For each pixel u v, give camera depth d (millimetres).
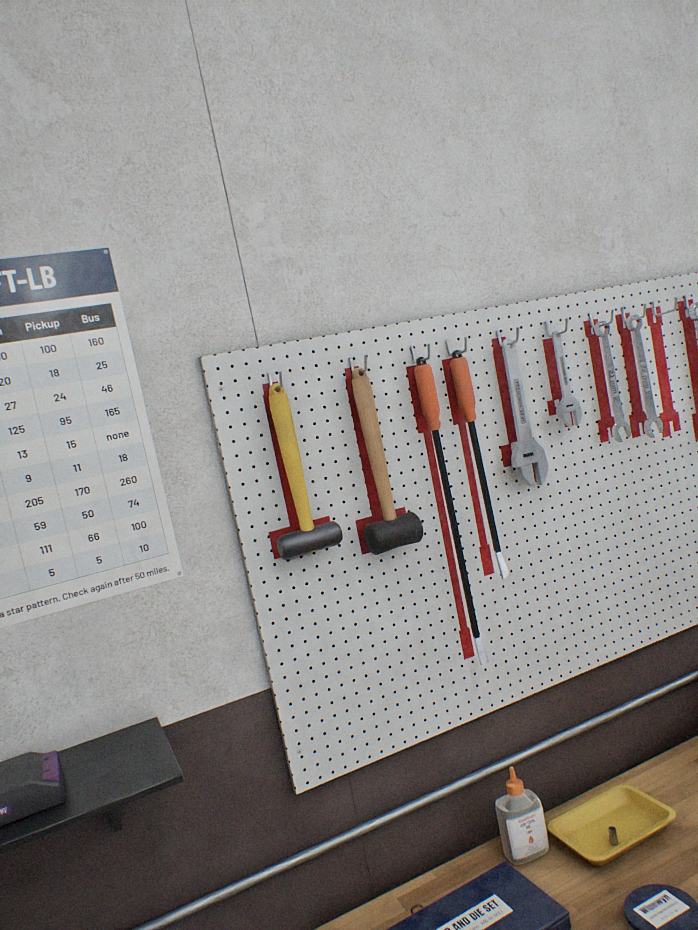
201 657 1275
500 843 1457
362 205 1379
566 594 1565
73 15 1173
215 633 1284
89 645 1201
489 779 1516
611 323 1599
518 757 1522
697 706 1747
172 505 1250
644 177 1650
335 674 1357
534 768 1561
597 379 1586
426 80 1427
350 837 1372
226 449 1268
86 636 1199
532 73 1525
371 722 1388
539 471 1477
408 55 1411
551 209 1551
